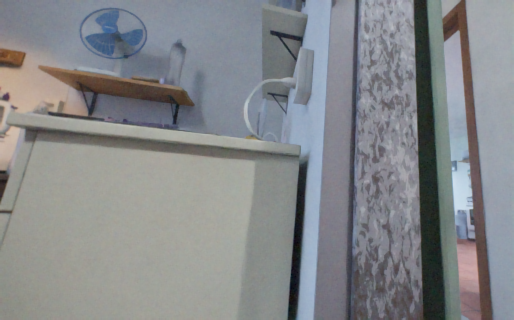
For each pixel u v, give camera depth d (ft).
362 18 1.248
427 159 1.378
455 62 9.292
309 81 1.697
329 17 1.325
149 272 1.173
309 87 1.688
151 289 1.162
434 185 1.343
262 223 1.351
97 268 1.124
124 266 1.152
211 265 1.247
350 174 1.107
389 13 1.303
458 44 8.259
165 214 1.237
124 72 4.721
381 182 1.098
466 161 17.183
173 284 1.189
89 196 1.168
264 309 1.272
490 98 4.318
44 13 4.554
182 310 1.179
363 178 1.078
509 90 3.985
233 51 5.385
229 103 5.141
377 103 1.173
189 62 5.085
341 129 1.139
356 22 1.282
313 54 1.748
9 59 4.106
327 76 1.177
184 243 1.234
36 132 1.167
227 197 1.329
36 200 1.113
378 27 1.265
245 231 1.320
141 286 1.155
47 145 1.163
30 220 1.095
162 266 1.191
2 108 3.594
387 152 1.136
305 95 1.718
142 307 1.140
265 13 2.381
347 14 1.277
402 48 1.280
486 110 4.373
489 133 4.265
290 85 1.772
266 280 1.301
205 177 1.319
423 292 1.222
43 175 1.138
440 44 1.449
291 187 1.432
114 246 1.157
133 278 1.152
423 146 1.396
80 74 3.805
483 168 4.310
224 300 1.233
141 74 4.795
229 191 1.338
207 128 4.927
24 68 4.306
